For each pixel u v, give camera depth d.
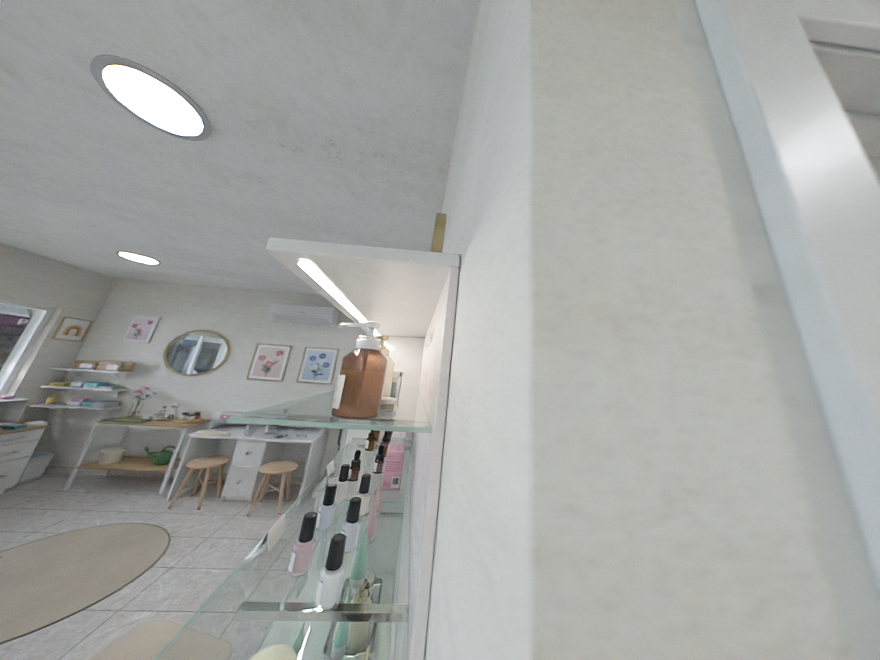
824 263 0.108
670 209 0.126
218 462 2.506
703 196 0.130
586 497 0.087
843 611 0.083
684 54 0.163
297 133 1.094
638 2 0.176
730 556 0.085
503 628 0.093
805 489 0.093
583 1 0.172
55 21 0.770
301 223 1.798
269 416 2.888
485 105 0.310
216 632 1.290
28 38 0.818
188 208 1.705
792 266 0.115
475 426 0.166
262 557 1.801
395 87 0.890
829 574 0.086
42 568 1.591
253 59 0.835
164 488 2.562
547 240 0.115
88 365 2.974
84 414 2.993
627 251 0.117
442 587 0.200
